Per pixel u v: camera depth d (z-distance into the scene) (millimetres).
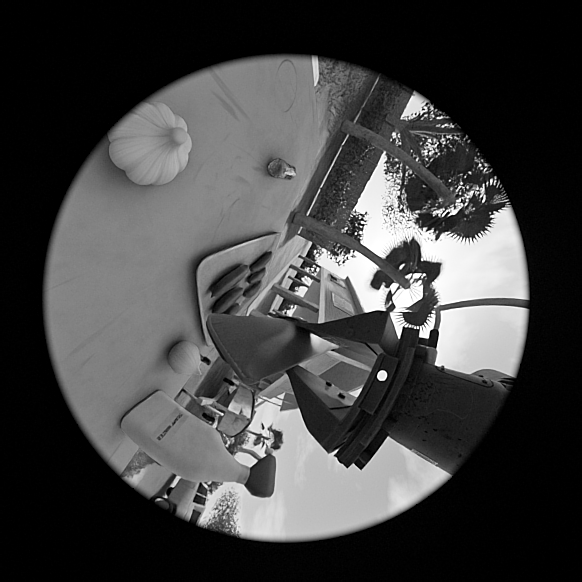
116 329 63
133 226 53
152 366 125
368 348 65
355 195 3994
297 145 177
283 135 125
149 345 115
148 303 101
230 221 183
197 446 95
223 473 77
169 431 90
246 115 59
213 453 98
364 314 69
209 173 90
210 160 78
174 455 64
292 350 85
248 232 261
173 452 67
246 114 58
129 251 59
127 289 69
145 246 73
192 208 103
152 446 57
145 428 69
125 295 68
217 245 188
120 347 69
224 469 83
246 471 94
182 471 53
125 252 56
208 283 215
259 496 62
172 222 90
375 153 2659
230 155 92
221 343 63
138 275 77
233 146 85
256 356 63
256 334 80
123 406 64
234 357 57
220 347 59
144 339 104
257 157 128
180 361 152
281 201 317
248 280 400
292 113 92
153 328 118
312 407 57
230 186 131
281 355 75
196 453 84
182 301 164
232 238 218
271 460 129
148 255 81
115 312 60
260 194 208
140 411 83
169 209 78
